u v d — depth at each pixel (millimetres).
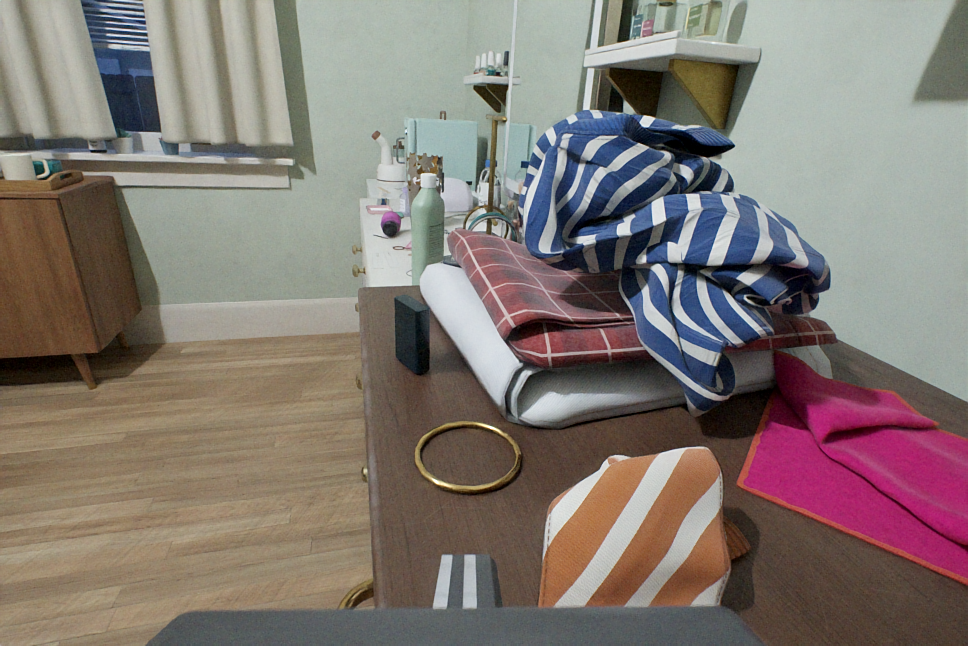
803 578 233
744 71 643
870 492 289
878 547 253
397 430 322
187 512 1341
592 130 366
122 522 1299
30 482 1412
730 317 309
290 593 1138
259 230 2167
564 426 333
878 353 495
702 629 76
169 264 2129
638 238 342
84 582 1136
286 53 1940
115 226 1945
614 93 958
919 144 450
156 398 1829
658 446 321
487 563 134
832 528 263
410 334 381
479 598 110
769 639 205
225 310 2251
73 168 1897
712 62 638
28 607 1075
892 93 470
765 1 605
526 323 337
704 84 646
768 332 303
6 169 1563
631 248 351
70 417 1698
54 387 1861
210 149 2066
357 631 75
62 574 1152
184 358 2117
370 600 1132
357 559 1232
